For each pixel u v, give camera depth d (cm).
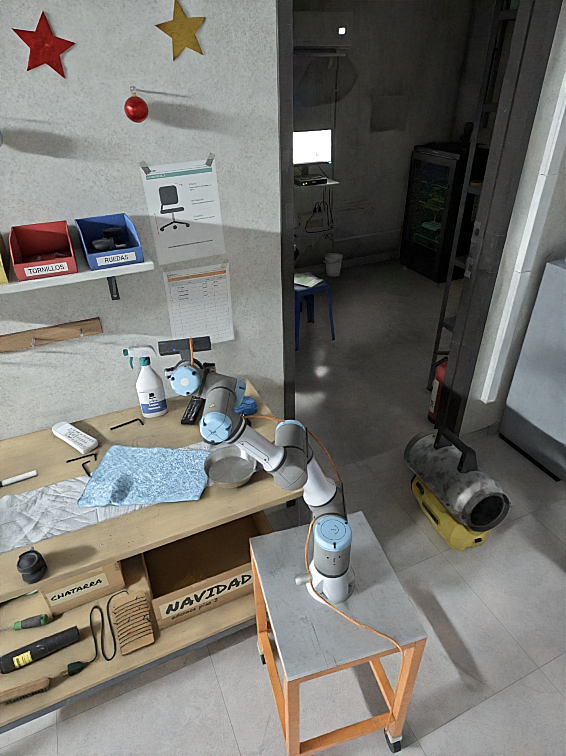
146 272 146.6
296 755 129.8
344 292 445.6
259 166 144.6
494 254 201.9
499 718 154.4
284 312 173.0
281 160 145.2
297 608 118.9
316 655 109.3
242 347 174.6
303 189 439.1
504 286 215.9
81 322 144.5
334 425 281.5
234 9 122.2
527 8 162.5
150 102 124.9
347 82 407.4
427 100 445.3
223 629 156.3
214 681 165.3
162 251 145.1
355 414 290.0
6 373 144.5
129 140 127.2
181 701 160.3
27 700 138.8
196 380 101.8
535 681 163.4
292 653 109.8
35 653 146.0
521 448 255.2
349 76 405.6
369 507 228.9
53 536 120.1
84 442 147.2
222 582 155.8
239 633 179.2
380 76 416.4
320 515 119.6
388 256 515.4
